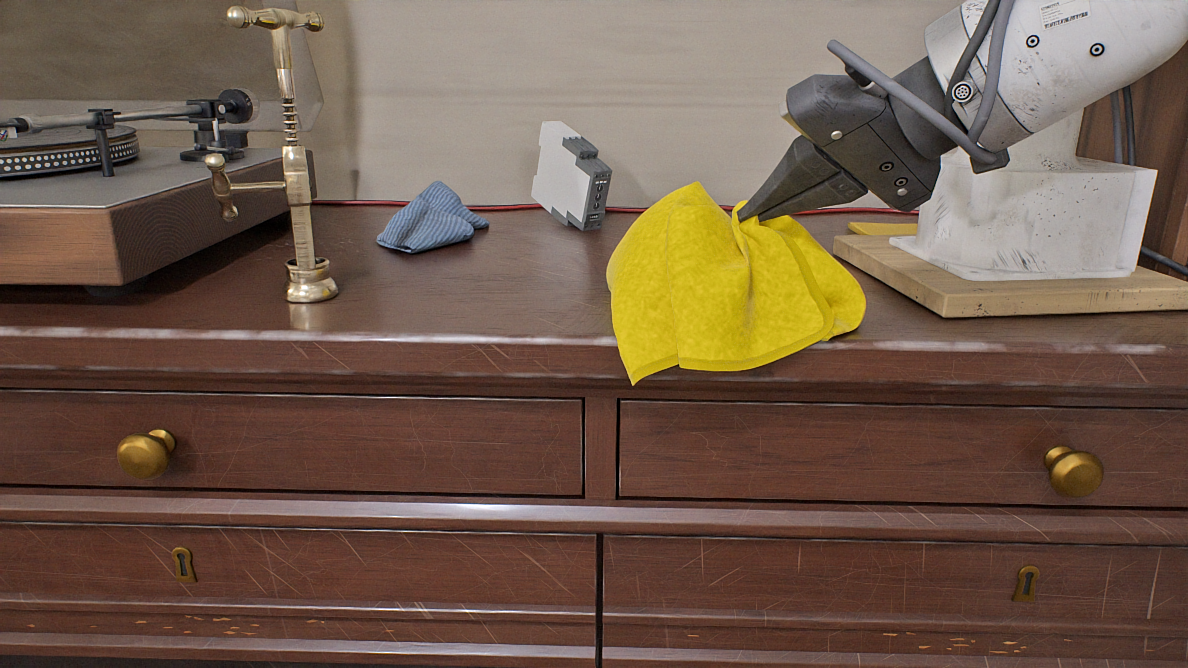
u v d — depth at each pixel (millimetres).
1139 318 552
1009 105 395
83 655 627
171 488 593
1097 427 551
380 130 959
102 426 571
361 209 923
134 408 566
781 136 949
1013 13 380
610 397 548
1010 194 569
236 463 578
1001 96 393
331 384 546
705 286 489
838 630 609
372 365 517
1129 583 589
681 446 564
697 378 515
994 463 562
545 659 616
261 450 574
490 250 732
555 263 688
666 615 603
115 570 609
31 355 521
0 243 535
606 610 605
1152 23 354
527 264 684
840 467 566
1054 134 572
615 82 935
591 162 805
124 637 627
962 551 584
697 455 566
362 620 618
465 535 591
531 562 597
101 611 622
